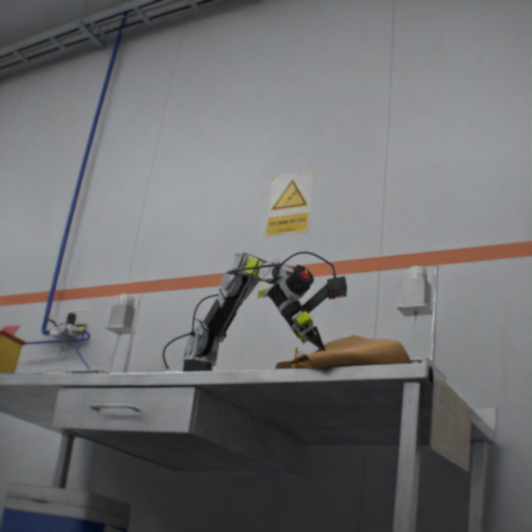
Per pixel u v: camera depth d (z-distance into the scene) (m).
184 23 3.896
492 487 2.253
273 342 2.840
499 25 2.956
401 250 2.749
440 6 3.140
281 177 3.148
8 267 3.745
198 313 3.058
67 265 3.539
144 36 4.012
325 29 3.395
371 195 2.907
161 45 3.906
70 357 3.289
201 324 2.174
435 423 1.662
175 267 3.216
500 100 2.811
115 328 2.893
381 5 3.299
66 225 3.579
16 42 4.269
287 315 1.909
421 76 3.031
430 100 2.962
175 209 3.355
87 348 3.263
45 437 3.169
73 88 4.120
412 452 1.630
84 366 3.228
